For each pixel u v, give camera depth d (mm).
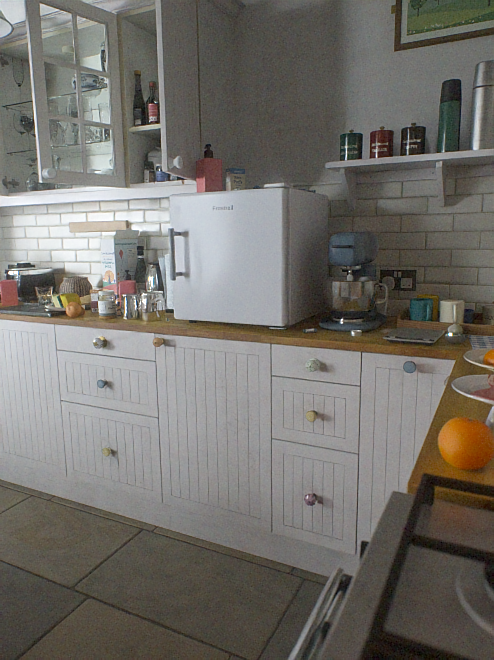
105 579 1884
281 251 1725
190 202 1853
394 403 1605
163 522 2204
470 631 449
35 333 2298
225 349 1855
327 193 2176
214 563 1967
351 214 2146
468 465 709
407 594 496
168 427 2038
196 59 2010
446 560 547
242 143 2325
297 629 1631
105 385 2153
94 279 2852
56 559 2006
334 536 1781
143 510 2246
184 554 2026
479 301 1979
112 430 2181
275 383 1785
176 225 1897
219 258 1837
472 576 516
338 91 2094
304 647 586
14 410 2454
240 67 2269
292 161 2232
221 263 1837
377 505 1689
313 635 606
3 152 2589
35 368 2337
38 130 1960
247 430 1871
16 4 2401
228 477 1947
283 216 1704
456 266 1998
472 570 525
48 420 2357
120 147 2240
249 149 2314
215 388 1904
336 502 1755
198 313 1918
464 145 1919
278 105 2219
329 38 2076
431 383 1544
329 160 2158
